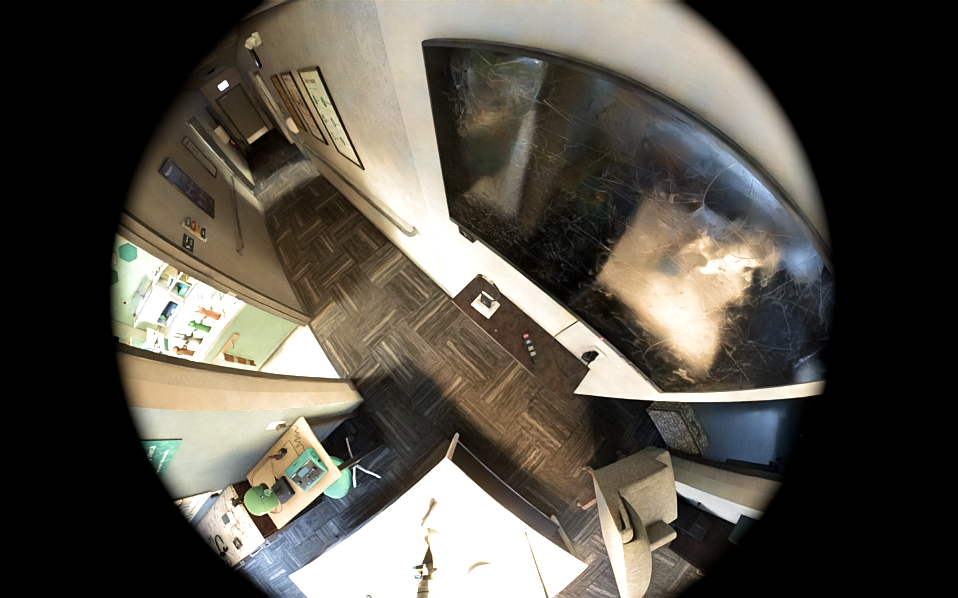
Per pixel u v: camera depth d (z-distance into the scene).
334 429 1.712
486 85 0.278
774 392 0.226
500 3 0.182
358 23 0.331
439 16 0.246
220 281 1.077
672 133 0.159
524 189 0.415
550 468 1.575
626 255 0.340
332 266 2.434
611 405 1.761
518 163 0.373
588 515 1.353
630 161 0.225
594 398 1.800
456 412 1.803
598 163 0.263
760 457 1.183
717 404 1.615
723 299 0.226
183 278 2.211
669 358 0.405
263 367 1.933
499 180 0.446
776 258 0.129
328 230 2.676
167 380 0.362
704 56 0.092
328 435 1.685
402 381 1.915
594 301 0.502
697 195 0.183
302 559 1.065
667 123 0.156
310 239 2.633
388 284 2.313
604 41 0.160
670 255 0.268
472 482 1.023
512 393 1.858
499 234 0.613
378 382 1.909
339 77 0.612
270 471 0.916
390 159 0.911
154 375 0.314
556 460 1.601
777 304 0.147
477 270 1.165
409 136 0.664
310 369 1.945
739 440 1.374
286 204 3.008
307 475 0.899
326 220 2.758
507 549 0.835
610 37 0.151
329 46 0.469
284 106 1.701
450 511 0.950
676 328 0.341
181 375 0.438
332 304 2.234
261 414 0.770
